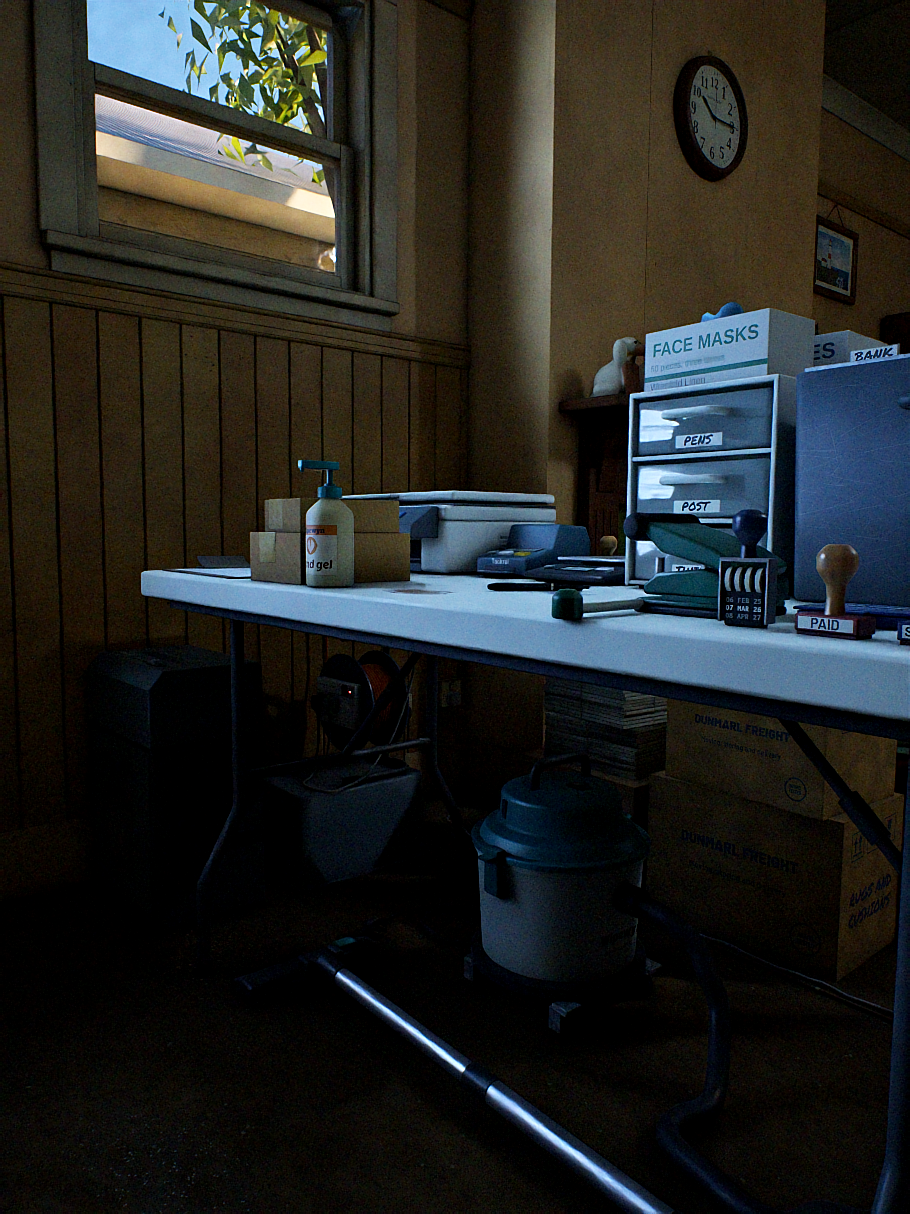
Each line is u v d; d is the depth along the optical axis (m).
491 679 2.688
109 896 1.971
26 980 1.604
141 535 2.087
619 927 1.461
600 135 2.495
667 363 1.213
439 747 2.732
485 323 2.623
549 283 2.419
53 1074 1.329
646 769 2.021
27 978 1.611
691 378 1.184
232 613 1.433
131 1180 1.115
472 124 2.620
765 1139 1.199
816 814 1.613
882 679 0.598
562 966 1.439
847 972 1.650
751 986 1.602
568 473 2.517
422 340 2.558
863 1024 1.481
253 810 1.888
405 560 1.384
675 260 2.752
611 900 1.441
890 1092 0.731
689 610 0.841
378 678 2.202
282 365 2.288
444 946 1.746
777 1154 1.170
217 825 1.835
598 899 1.430
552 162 2.387
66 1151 1.166
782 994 1.575
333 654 2.457
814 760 1.010
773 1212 1.029
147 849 1.771
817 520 1.006
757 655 0.668
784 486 1.092
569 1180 1.120
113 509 2.041
